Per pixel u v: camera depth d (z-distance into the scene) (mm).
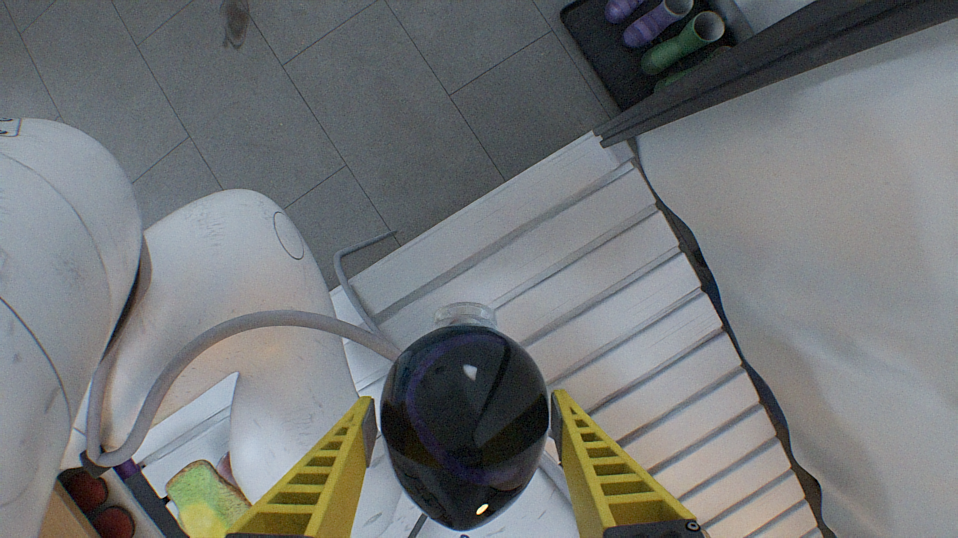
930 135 170
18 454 82
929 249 214
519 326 552
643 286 548
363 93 1400
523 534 266
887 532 400
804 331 389
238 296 255
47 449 93
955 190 177
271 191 1427
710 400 563
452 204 1435
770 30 189
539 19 1381
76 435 242
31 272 105
